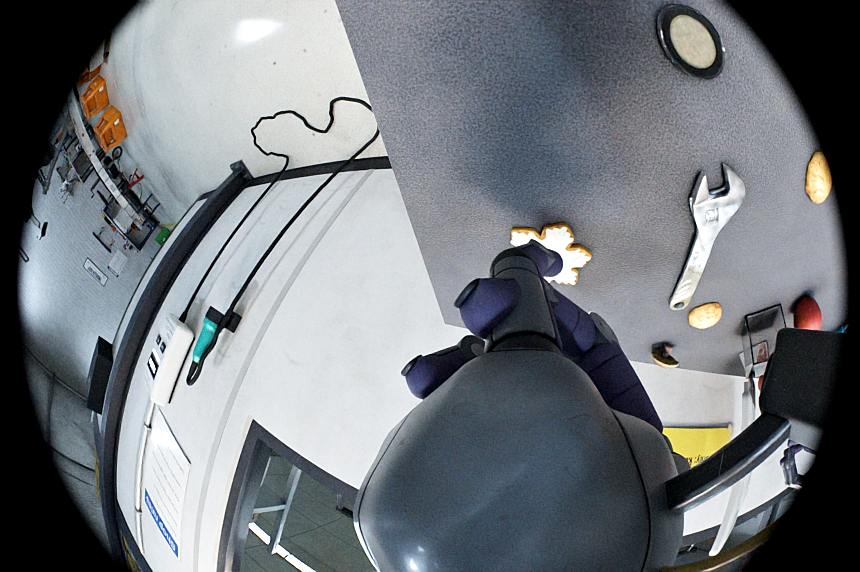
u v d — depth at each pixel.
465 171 0.205
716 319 0.190
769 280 0.107
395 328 0.594
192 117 0.944
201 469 0.439
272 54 0.622
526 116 0.144
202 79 0.679
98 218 1.834
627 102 0.101
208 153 1.273
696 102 0.067
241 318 0.715
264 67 0.681
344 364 0.568
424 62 0.128
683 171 0.114
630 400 0.070
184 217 1.681
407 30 0.107
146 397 0.618
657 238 0.176
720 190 0.098
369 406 0.505
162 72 0.510
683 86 0.065
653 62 0.066
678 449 0.296
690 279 0.181
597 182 0.164
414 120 0.175
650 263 0.203
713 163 0.090
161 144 1.206
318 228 0.874
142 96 0.623
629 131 0.117
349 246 0.780
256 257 0.880
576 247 0.225
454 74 0.132
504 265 0.098
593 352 0.090
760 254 0.102
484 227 0.257
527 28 0.088
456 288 0.383
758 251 0.103
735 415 0.260
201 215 1.126
